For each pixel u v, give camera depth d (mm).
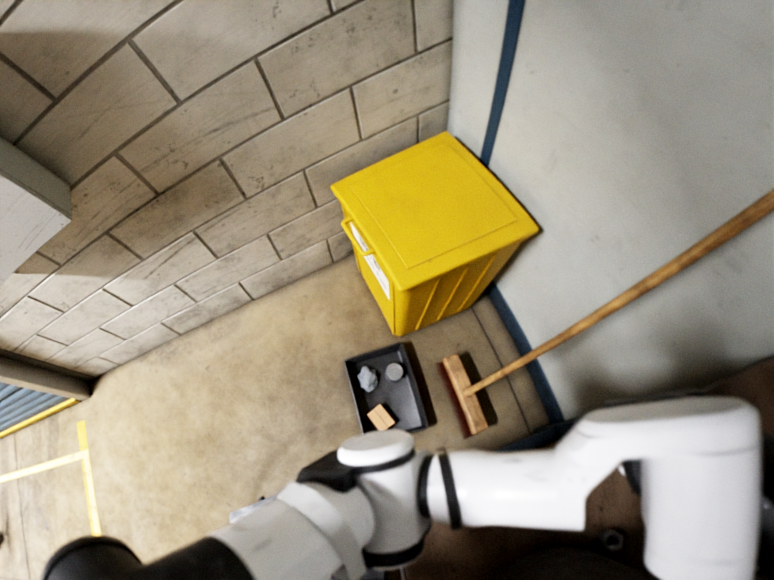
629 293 268
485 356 946
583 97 248
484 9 315
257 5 454
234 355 1656
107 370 2140
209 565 207
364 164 883
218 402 1657
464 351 1004
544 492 145
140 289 1423
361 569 249
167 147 807
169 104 684
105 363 2041
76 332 1655
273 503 273
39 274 1214
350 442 305
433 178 697
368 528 246
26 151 741
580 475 122
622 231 299
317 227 1178
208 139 794
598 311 341
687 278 194
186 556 220
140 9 457
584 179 338
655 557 77
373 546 255
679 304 221
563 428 603
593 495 245
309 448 1340
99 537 273
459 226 645
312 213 1104
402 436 261
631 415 102
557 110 316
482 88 473
